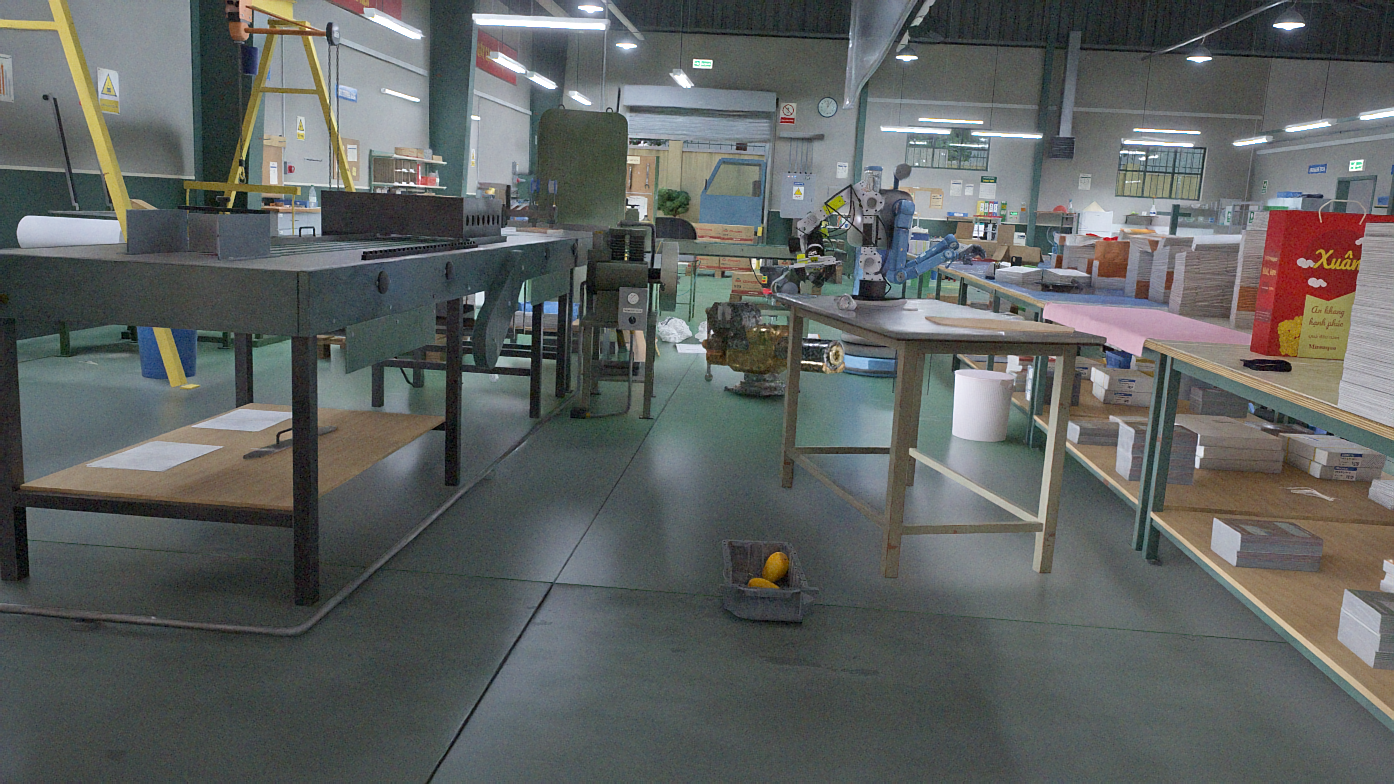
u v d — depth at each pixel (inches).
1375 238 90.34
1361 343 91.63
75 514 139.52
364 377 252.39
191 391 224.57
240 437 141.78
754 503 162.24
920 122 790.36
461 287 155.74
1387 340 87.95
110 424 190.91
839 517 157.21
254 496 115.46
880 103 790.55
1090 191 788.17
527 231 258.66
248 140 342.63
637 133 806.55
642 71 801.42
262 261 115.89
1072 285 242.83
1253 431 175.54
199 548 129.19
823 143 798.84
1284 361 120.75
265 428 147.53
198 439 139.45
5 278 108.14
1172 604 128.06
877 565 136.51
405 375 236.33
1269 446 170.30
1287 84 764.41
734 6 791.76
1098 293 241.75
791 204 799.89
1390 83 758.48
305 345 108.33
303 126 433.79
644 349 297.93
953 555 142.26
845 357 299.61
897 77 786.47
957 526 133.17
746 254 333.84
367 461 132.88
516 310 300.78
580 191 303.03
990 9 777.95
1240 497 153.73
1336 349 132.99
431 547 134.13
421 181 551.79
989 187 793.80
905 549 143.72
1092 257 286.05
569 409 227.23
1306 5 758.33
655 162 419.77
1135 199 786.39
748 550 128.65
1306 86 763.55
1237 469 170.74
